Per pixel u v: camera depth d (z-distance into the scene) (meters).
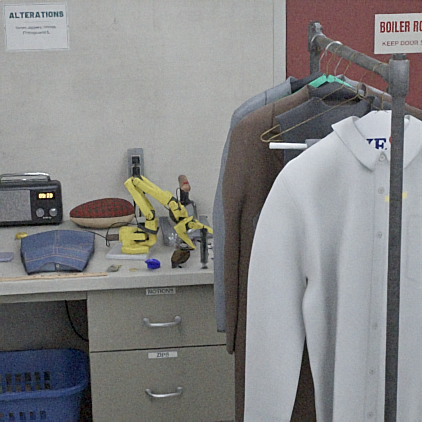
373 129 2.290
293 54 3.933
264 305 2.350
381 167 2.290
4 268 3.412
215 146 3.982
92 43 3.843
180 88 3.916
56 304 4.063
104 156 3.946
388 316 2.260
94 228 3.850
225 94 3.939
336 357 2.347
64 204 3.974
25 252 3.384
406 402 2.374
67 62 3.850
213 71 3.914
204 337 3.426
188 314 3.402
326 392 2.427
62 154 3.928
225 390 3.478
